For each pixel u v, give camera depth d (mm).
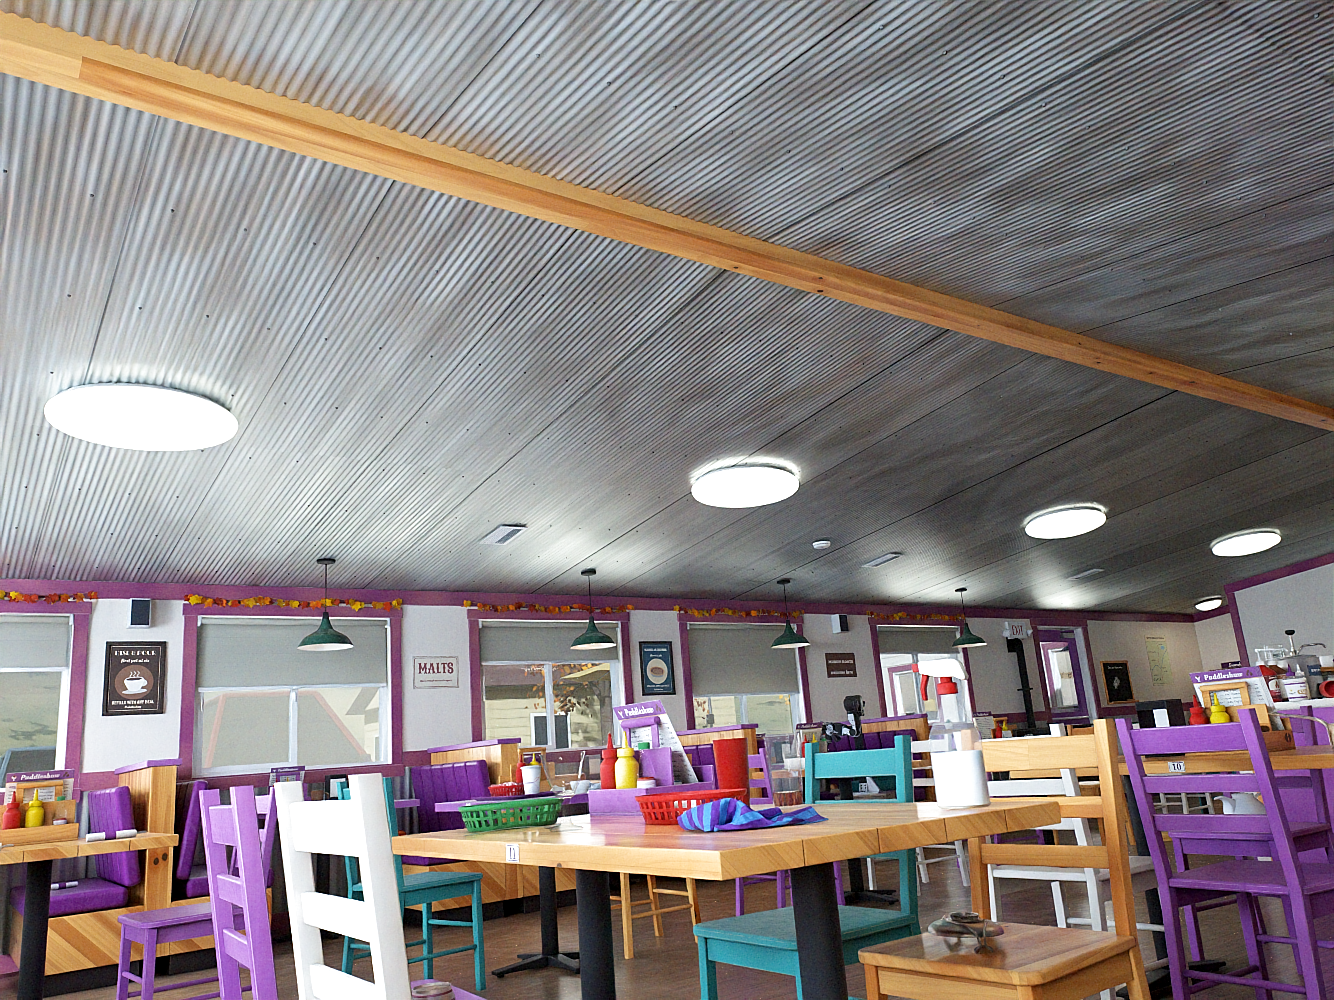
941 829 1601
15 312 3669
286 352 4186
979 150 3232
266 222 3396
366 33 2602
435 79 2808
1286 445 7349
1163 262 4177
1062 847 2193
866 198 3565
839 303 4469
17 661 6090
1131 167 3378
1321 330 5089
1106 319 4859
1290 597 11634
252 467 5182
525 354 4479
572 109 2963
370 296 3883
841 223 3758
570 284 4009
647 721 2469
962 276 4290
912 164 3322
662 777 2412
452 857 2033
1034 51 2729
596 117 2997
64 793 3957
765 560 8235
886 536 8082
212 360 4157
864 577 9277
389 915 1218
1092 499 7934
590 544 7192
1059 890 3375
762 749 5382
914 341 4912
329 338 4135
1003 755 2355
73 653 6233
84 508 5354
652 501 6534
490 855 1896
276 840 6642
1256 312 4798
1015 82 2861
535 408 4996
